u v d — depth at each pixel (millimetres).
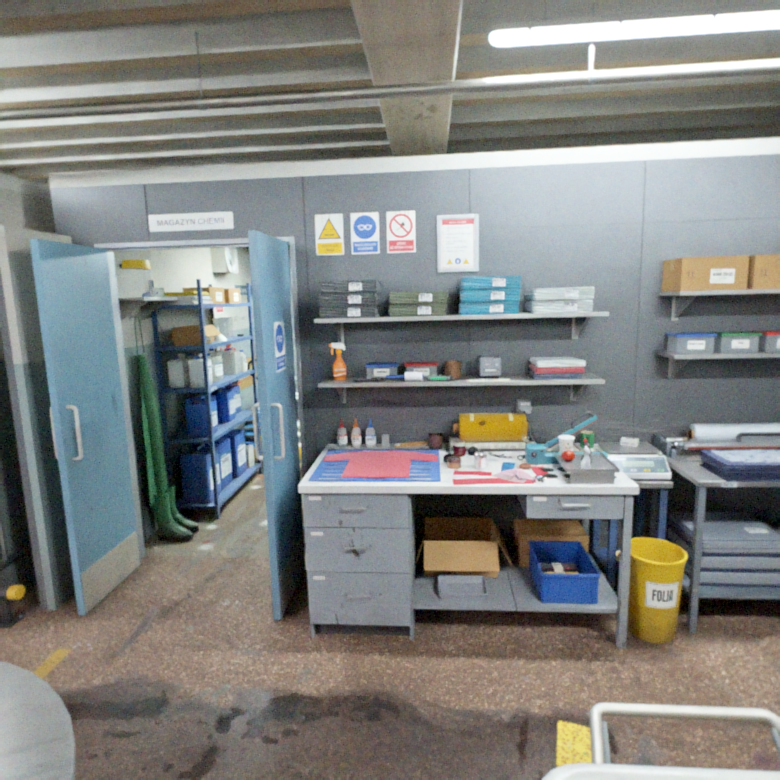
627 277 3184
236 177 3279
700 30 2416
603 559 3278
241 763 2128
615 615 3035
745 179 3046
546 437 3379
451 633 2914
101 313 3349
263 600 3286
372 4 2021
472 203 3190
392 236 3257
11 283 2934
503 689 2489
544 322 3266
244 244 3387
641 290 3190
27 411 3048
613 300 3212
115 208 3372
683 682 2502
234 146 4712
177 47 2856
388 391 3416
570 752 2132
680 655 2688
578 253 3185
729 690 2444
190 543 4096
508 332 3294
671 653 2704
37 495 3129
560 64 3147
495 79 2544
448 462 2926
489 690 2485
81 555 3128
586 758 2103
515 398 3356
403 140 3777
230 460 5078
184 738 2259
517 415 3207
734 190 3060
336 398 3452
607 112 4002
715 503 3358
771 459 2742
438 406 3405
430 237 3241
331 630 2935
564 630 2912
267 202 3288
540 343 3289
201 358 4524
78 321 3130
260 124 4220
